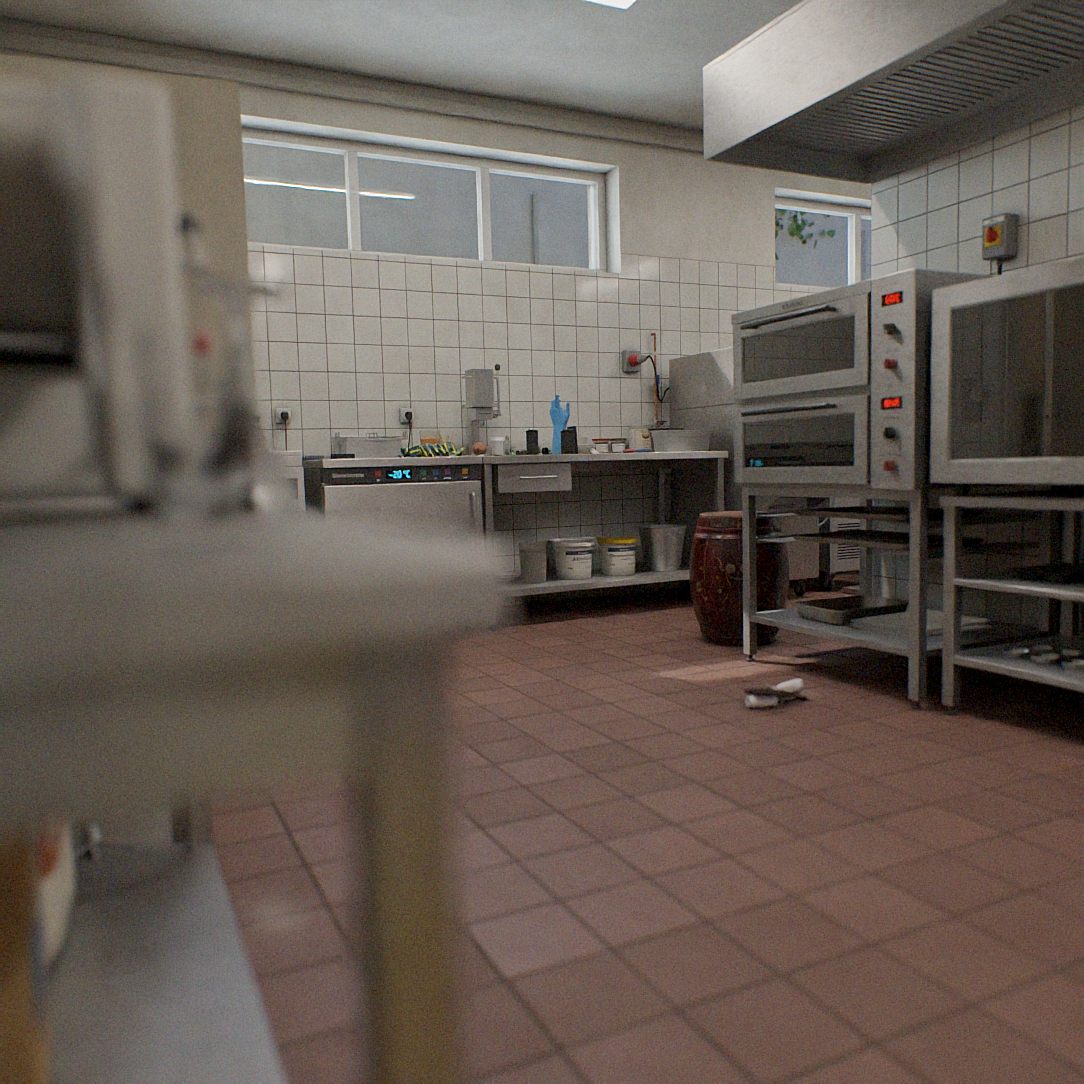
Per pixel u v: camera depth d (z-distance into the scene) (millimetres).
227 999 1105
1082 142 3091
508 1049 1309
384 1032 413
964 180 3512
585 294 5485
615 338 5595
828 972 1483
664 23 4330
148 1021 1065
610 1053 1294
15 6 4014
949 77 3072
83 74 2625
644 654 3950
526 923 1667
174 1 4008
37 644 328
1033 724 2793
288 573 366
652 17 4268
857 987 1439
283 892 1814
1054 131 3177
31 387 781
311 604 370
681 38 4489
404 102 4896
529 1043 1321
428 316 5068
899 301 2890
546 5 4130
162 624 346
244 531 558
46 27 4190
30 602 327
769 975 1479
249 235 7362
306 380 4801
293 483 4167
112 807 362
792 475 3383
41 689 349
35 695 348
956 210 3553
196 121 2740
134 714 364
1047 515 3214
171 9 4076
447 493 4394
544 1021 1373
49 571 354
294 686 391
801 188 6151
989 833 2005
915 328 2848
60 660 332
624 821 2126
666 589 5882
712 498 5370
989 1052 1275
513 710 3109
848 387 3139
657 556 5219
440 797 417
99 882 1431
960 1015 1360
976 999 1399
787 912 1681
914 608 2964
